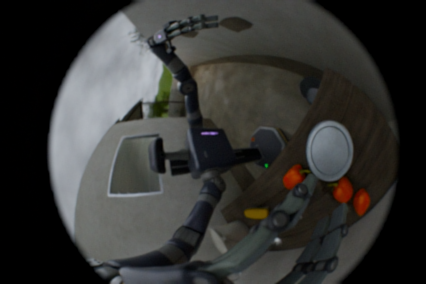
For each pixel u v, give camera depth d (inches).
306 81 19.95
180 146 58.96
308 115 9.25
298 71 22.61
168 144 56.43
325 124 4.57
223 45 27.66
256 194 19.03
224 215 32.33
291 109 34.96
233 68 62.36
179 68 10.39
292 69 24.63
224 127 83.13
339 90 3.46
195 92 16.25
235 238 17.59
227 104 76.04
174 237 6.79
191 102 17.87
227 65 67.99
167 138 59.96
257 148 42.33
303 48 7.05
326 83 4.95
